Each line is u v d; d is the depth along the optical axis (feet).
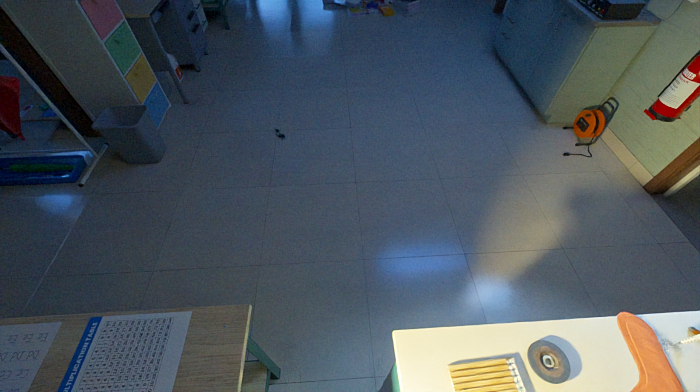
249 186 7.050
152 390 2.479
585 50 6.879
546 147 7.888
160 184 7.081
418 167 7.437
